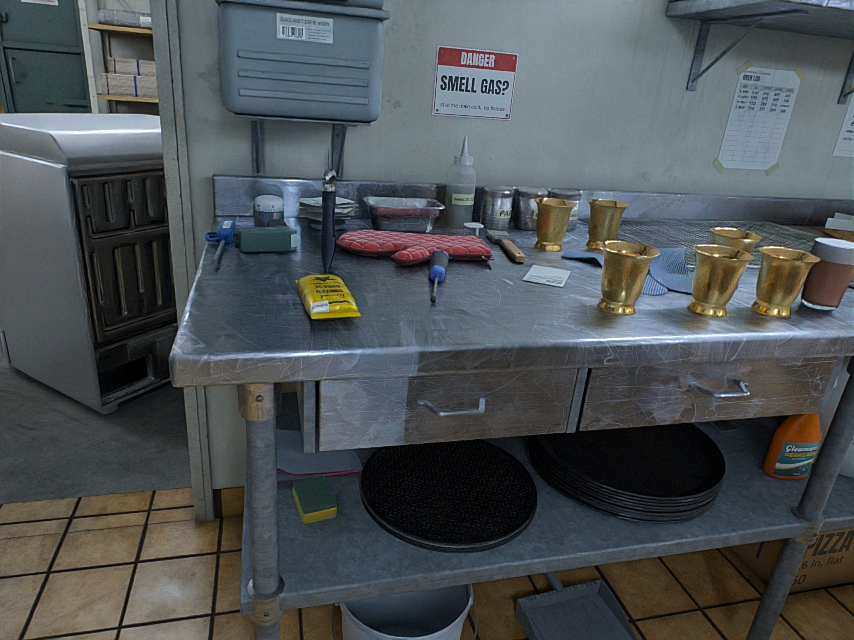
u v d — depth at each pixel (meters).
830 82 1.626
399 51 1.325
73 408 2.142
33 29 3.666
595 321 0.888
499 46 1.374
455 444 1.333
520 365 0.801
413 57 1.337
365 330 0.788
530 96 1.437
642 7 1.420
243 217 1.331
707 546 1.140
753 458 1.397
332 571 0.978
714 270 0.921
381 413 0.829
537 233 1.269
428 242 1.141
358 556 1.013
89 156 1.809
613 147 1.542
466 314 0.873
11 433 1.973
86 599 1.394
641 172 1.590
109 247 1.948
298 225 1.302
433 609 1.348
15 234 1.997
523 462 1.309
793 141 1.670
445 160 1.446
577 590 1.497
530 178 1.519
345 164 1.391
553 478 1.211
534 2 1.355
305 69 1.093
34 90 3.789
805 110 1.641
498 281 1.035
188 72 1.239
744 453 1.414
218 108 1.279
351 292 0.923
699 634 1.438
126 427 2.057
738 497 1.252
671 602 1.524
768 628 1.307
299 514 1.098
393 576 0.978
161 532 1.611
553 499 1.197
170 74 1.221
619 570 1.613
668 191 1.633
